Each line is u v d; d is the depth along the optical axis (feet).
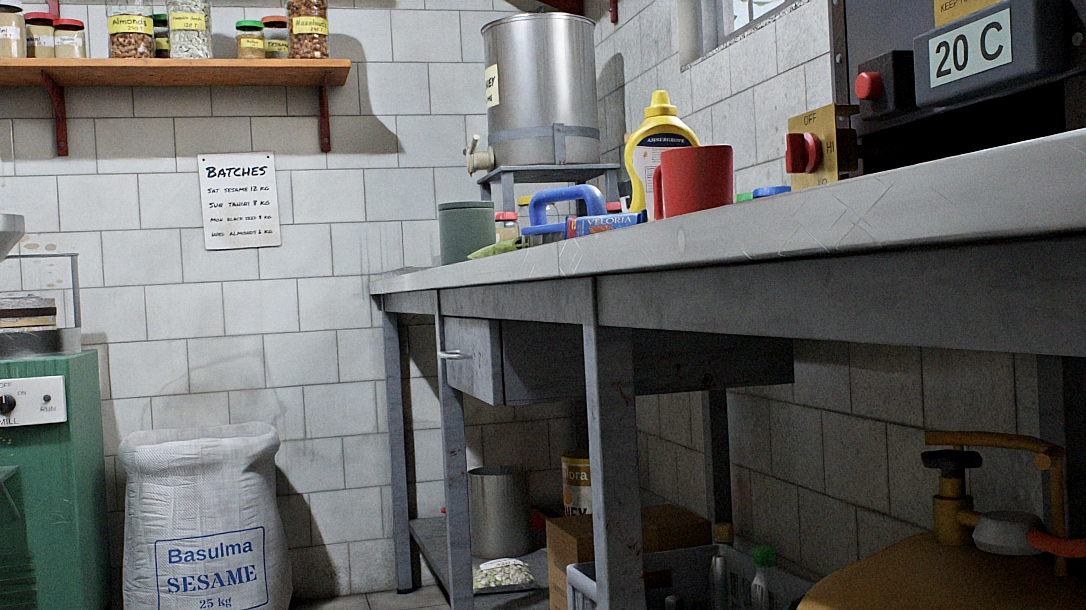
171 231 9.373
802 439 6.275
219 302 9.479
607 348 3.419
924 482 5.112
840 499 5.897
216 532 8.198
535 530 9.139
